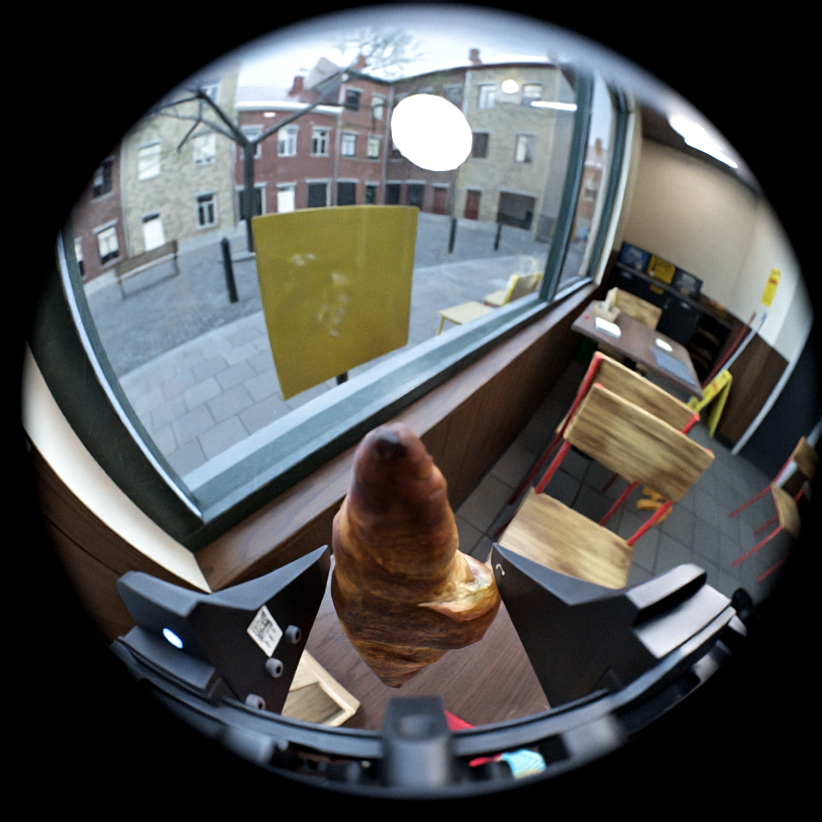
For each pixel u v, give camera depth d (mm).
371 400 502
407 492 68
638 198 2292
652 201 2179
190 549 263
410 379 561
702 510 1151
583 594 58
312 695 177
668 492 504
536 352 947
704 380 2365
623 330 1172
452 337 832
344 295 861
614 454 580
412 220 881
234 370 1847
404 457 67
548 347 1104
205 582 242
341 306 876
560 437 968
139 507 186
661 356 998
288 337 785
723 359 1803
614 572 551
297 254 662
